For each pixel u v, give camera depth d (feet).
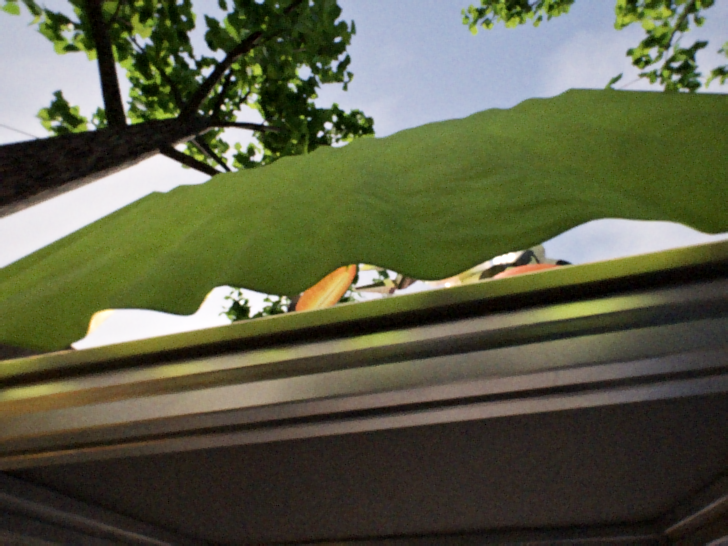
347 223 0.810
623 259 0.595
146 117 11.375
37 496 1.240
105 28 6.511
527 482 1.276
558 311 0.561
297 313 0.693
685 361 0.455
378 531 1.829
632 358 0.455
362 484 1.279
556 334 0.558
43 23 8.842
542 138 1.237
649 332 0.483
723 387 0.503
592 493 1.378
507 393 0.543
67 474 1.182
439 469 1.172
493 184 0.865
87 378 0.717
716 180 0.662
